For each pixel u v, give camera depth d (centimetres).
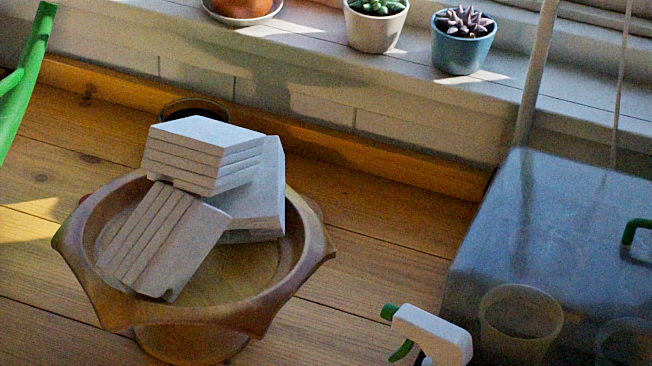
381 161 144.6
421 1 141.9
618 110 126.0
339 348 122.7
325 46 139.5
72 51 156.3
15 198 138.5
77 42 155.0
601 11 139.0
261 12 142.3
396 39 138.9
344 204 141.5
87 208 118.2
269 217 114.9
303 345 122.7
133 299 108.3
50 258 130.8
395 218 140.0
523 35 139.6
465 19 133.2
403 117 141.7
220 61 146.8
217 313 107.7
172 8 144.2
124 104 154.5
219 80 150.1
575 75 137.9
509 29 139.8
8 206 137.3
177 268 109.3
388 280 131.4
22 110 136.3
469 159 143.3
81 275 110.7
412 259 134.4
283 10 145.5
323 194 142.7
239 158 111.1
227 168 109.1
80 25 151.6
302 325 125.0
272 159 118.4
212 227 110.6
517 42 140.5
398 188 144.6
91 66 154.1
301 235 118.4
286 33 141.2
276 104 149.1
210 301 113.0
